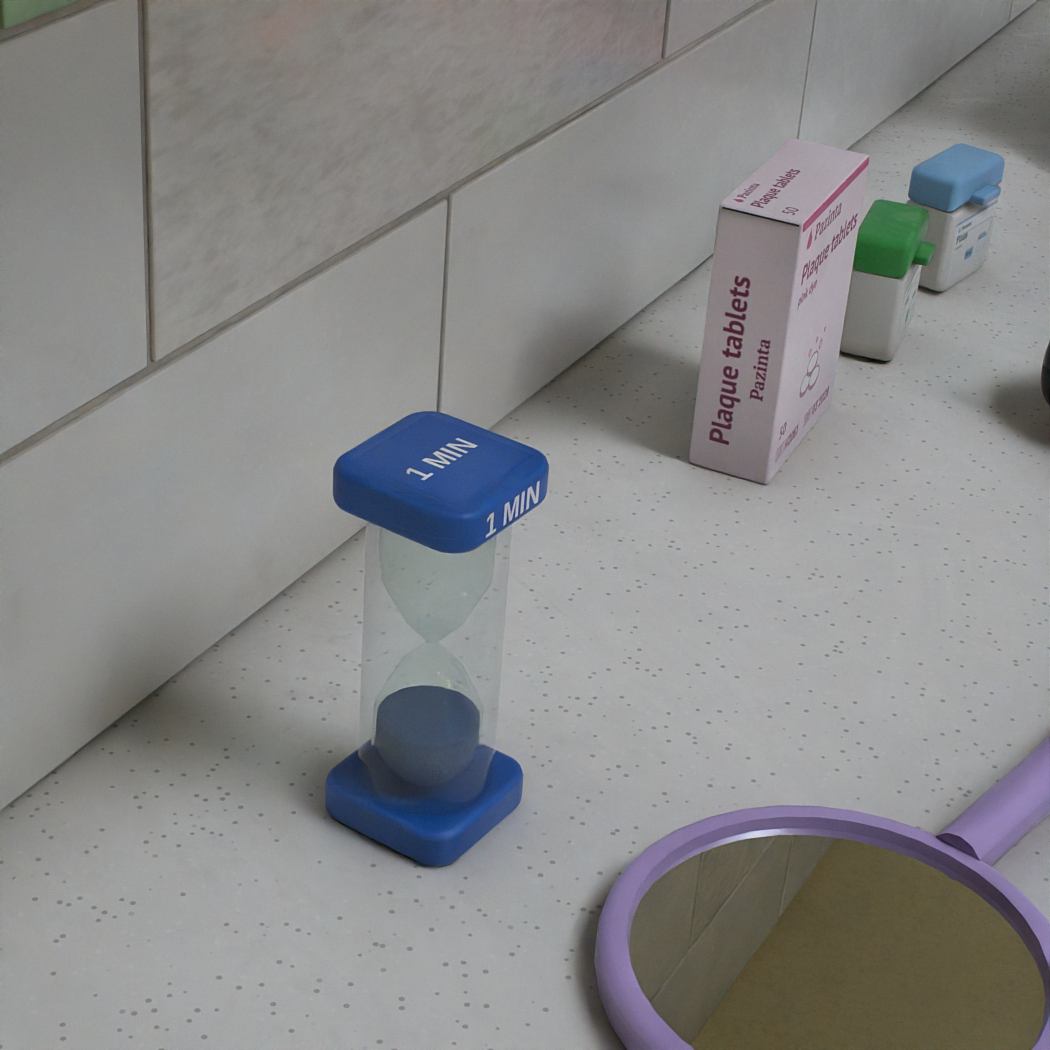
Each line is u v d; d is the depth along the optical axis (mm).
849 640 659
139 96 521
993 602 682
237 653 633
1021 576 697
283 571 654
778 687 635
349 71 600
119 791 575
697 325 840
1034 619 675
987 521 725
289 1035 503
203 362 580
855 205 741
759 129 894
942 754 612
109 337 539
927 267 872
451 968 526
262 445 620
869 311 809
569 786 589
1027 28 1183
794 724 620
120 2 504
